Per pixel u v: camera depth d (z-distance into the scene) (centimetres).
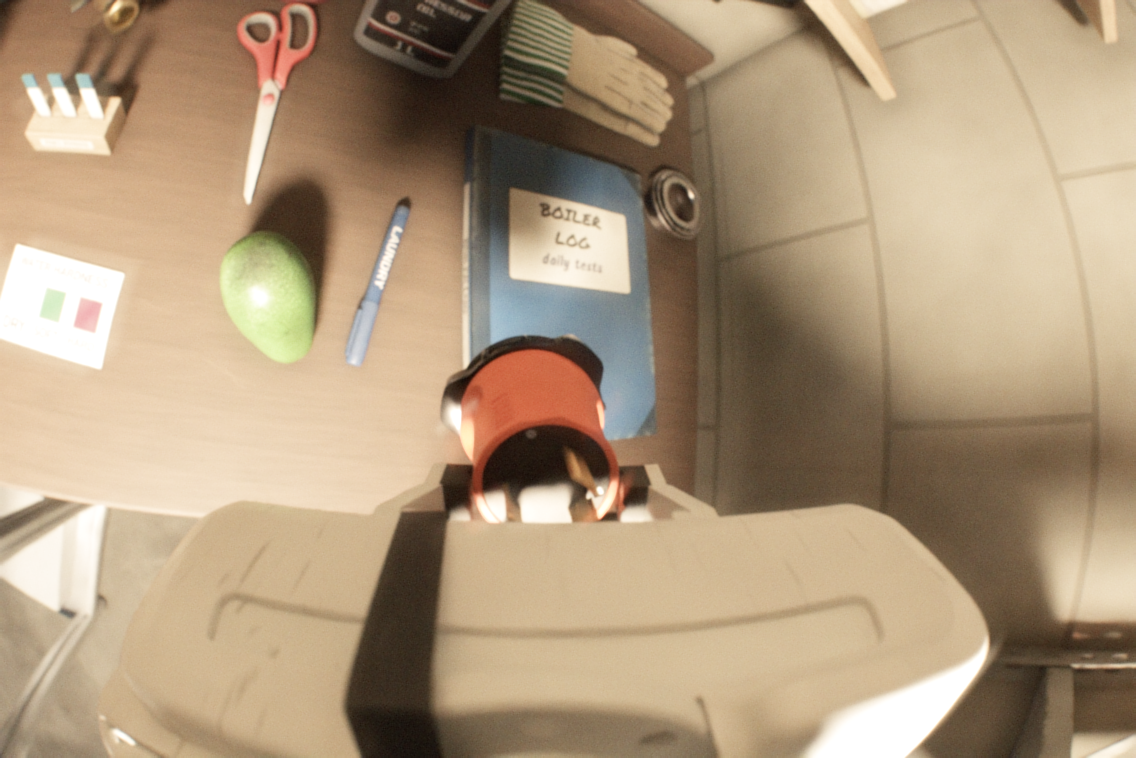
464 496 14.9
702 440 60.4
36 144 15.1
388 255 34.4
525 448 15.1
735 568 9.8
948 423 35.2
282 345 27.0
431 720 5.0
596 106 49.8
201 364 26.4
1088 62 18.4
